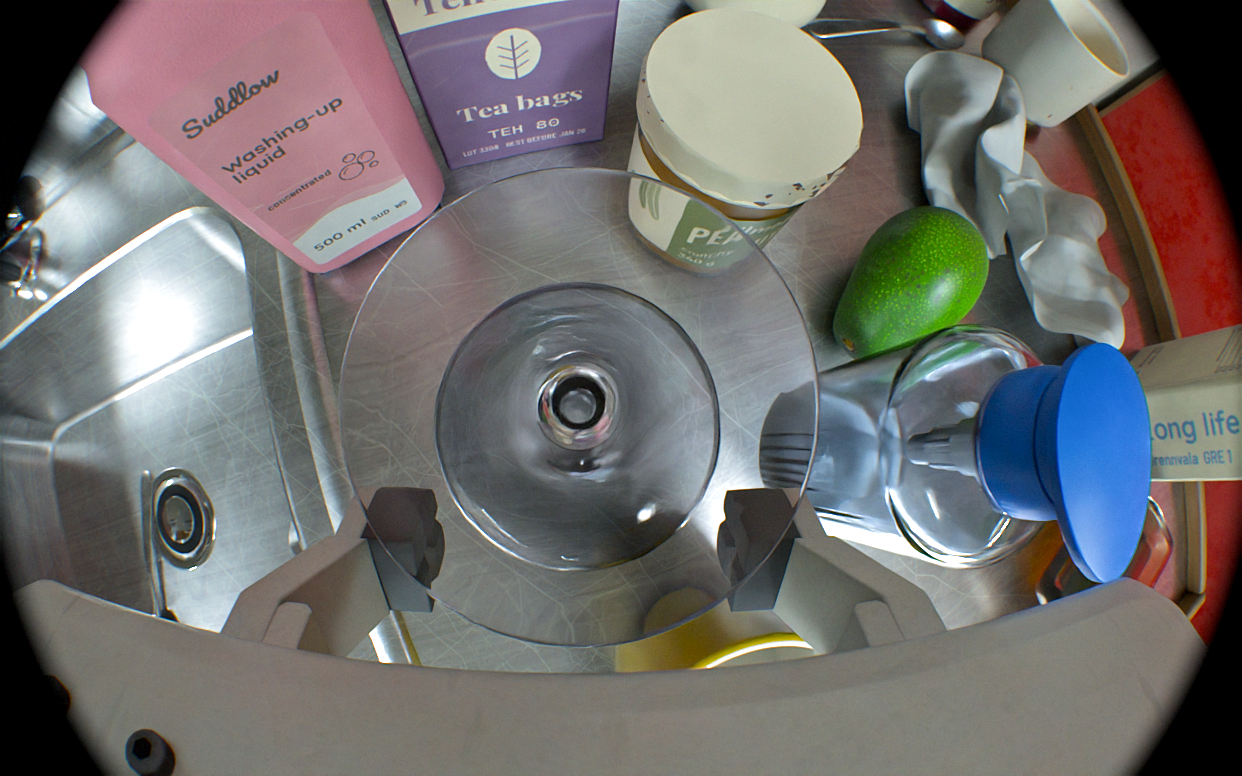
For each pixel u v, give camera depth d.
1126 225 0.284
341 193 0.178
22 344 0.228
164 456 0.379
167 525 0.370
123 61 0.071
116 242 0.227
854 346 0.231
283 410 0.229
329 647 0.079
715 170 0.148
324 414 0.229
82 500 0.363
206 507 0.378
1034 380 0.100
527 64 0.182
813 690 0.053
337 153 0.156
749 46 0.152
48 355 0.261
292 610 0.067
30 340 0.232
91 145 0.229
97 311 0.260
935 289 0.204
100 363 0.318
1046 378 0.098
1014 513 0.106
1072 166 0.286
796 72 0.152
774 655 0.231
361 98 0.139
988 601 0.249
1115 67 0.204
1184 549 0.269
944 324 0.214
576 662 0.232
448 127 0.210
